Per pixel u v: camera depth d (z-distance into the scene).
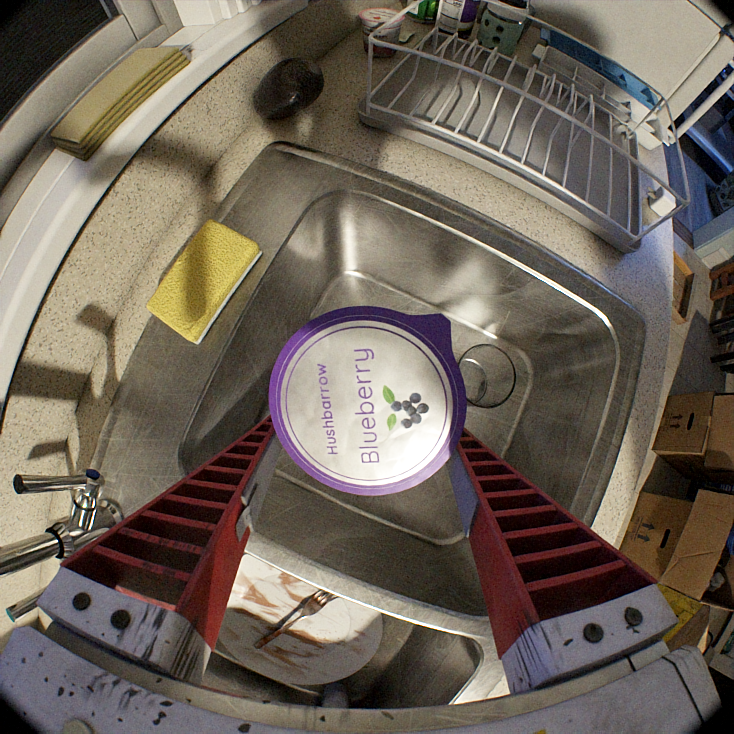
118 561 0.052
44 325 0.199
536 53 0.349
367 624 0.384
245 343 0.320
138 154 0.217
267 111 0.309
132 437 0.268
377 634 0.377
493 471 0.099
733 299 1.357
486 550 0.072
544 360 0.438
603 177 0.338
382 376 0.104
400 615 0.248
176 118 0.231
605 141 0.211
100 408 0.274
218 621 0.057
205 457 0.314
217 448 0.342
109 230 0.232
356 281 0.487
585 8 0.321
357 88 0.353
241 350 0.318
